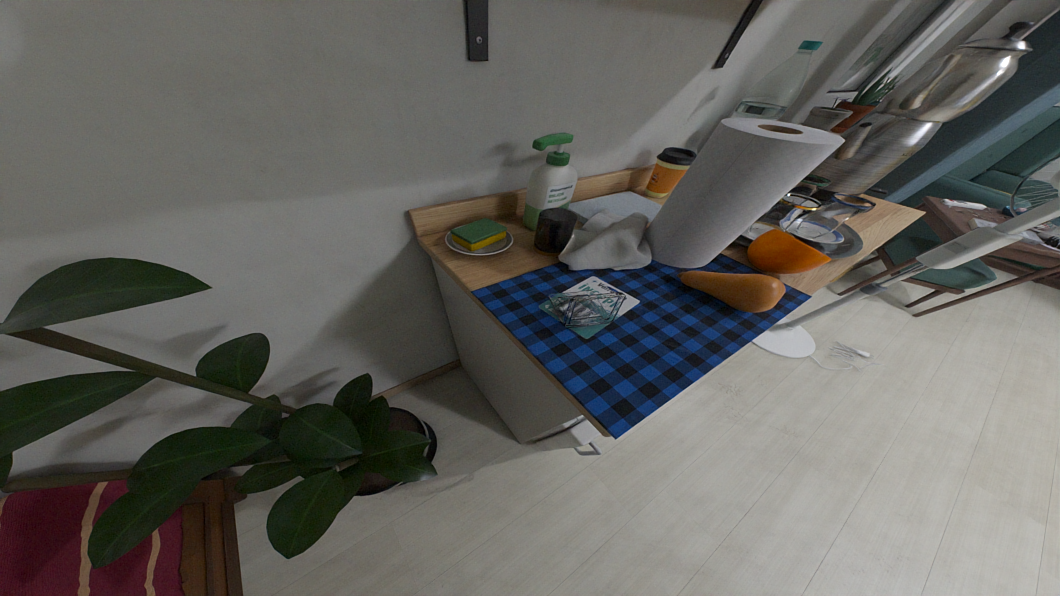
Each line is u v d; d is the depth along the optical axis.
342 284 0.498
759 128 0.312
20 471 0.482
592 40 0.370
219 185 0.300
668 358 0.327
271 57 0.246
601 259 0.429
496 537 0.778
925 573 0.782
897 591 0.752
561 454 0.942
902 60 1.090
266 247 0.379
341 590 0.689
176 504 0.327
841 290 1.699
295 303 0.481
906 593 0.750
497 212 0.522
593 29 0.359
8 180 0.230
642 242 0.462
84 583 0.425
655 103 0.517
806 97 0.783
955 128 0.636
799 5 0.497
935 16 0.946
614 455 0.950
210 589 0.588
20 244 0.263
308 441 0.364
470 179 0.452
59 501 0.455
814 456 0.989
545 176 0.418
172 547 0.551
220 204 0.314
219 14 0.216
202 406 0.579
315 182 0.344
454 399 1.055
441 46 0.298
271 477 0.528
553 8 0.320
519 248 0.472
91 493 0.491
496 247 0.455
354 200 0.386
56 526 0.438
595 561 0.756
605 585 0.724
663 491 0.883
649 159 0.652
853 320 1.512
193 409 0.573
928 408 1.156
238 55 0.236
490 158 0.439
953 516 0.885
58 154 0.232
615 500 0.858
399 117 0.332
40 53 0.194
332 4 0.239
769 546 0.802
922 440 1.056
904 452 1.020
